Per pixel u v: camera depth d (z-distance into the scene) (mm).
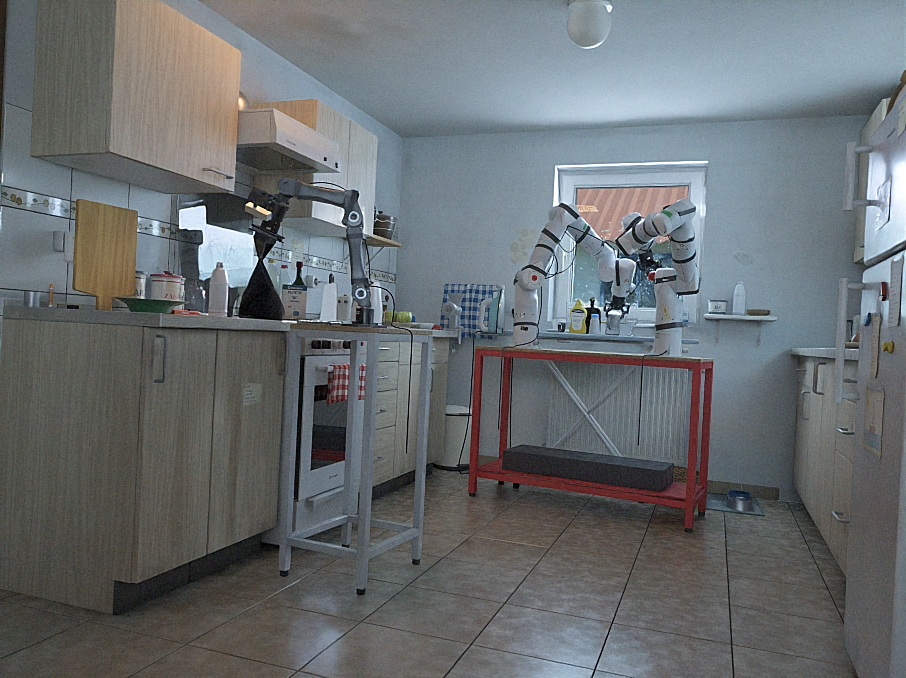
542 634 2055
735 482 4129
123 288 2370
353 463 2752
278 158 2975
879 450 1679
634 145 4341
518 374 4572
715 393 4171
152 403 2035
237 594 2242
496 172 4635
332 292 3270
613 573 2627
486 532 3089
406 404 3732
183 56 2421
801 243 4024
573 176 4605
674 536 3176
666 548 2983
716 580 2607
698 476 3812
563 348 4476
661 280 3461
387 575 2485
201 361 2221
